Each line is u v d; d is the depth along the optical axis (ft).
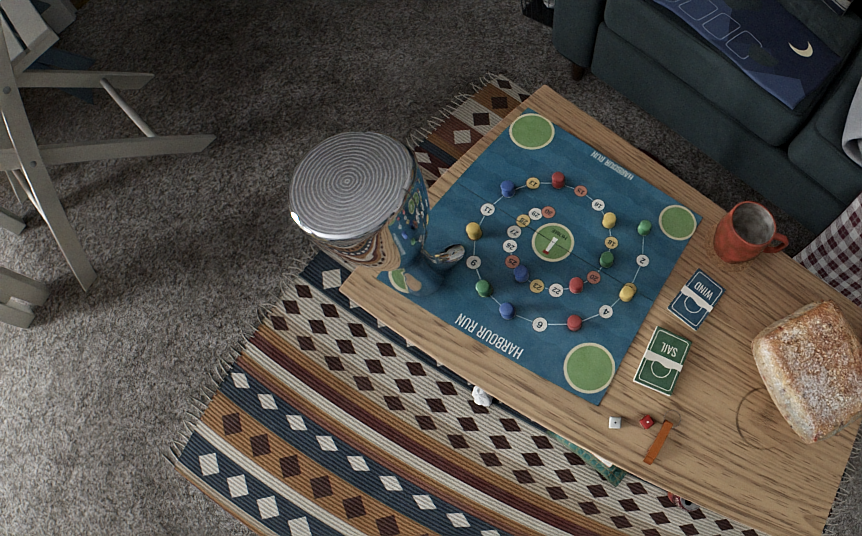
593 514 2.720
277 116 2.068
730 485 1.964
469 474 2.365
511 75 3.250
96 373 1.009
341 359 2.087
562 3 2.655
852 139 3.037
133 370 1.197
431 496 2.190
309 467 1.800
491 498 2.395
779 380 1.953
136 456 1.102
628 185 2.117
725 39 2.711
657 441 1.815
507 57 3.265
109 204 1.180
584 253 1.905
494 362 1.576
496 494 2.421
